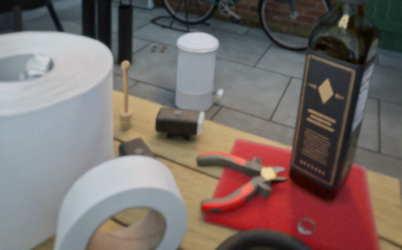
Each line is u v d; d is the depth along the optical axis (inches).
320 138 16.12
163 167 13.31
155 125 20.09
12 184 12.52
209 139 20.84
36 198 13.13
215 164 18.86
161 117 20.07
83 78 14.94
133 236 13.21
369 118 83.04
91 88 14.25
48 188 13.33
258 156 19.65
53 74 14.98
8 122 11.92
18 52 16.61
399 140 75.34
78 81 14.64
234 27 137.03
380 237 15.35
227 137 21.18
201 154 18.72
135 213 15.30
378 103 90.44
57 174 13.45
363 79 15.12
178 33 125.27
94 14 102.56
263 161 19.29
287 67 106.11
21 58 16.61
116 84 87.56
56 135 13.06
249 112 80.85
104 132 15.68
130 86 87.37
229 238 13.80
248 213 15.80
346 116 15.22
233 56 110.14
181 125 19.99
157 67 98.39
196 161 18.51
